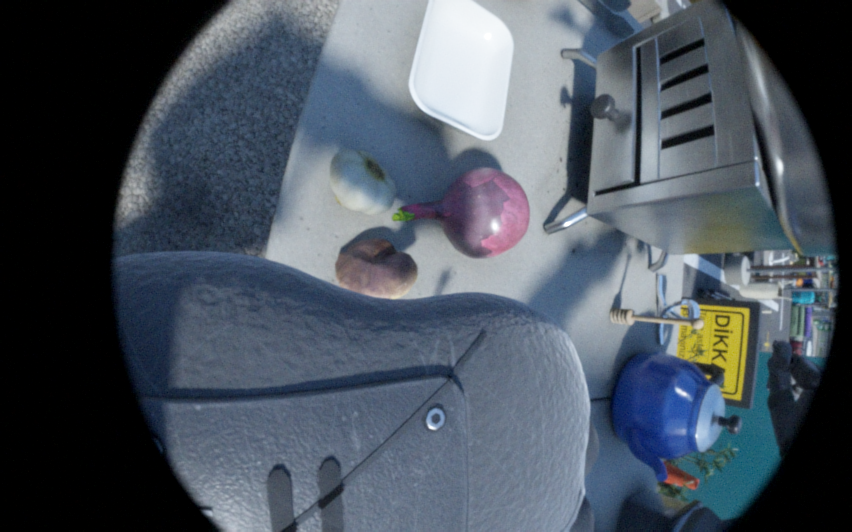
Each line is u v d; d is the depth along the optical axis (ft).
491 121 0.918
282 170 2.673
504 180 0.735
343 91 0.745
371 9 0.780
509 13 1.052
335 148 0.737
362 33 0.769
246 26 2.440
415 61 0.754
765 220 0.799
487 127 0.917
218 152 2.387
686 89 0.800
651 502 1.366
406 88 0.838
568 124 1.201
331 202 0.732
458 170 0.925
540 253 1.102
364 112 0.775
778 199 0.671
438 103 0.873
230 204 2.445
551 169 1.141
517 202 0.729
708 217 0.868
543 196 1.115
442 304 0.170
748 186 0.647
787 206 0.645
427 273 0.864
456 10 0.870
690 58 0.795
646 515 1.282
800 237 0.679
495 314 0.177
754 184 0.635
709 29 0.745
